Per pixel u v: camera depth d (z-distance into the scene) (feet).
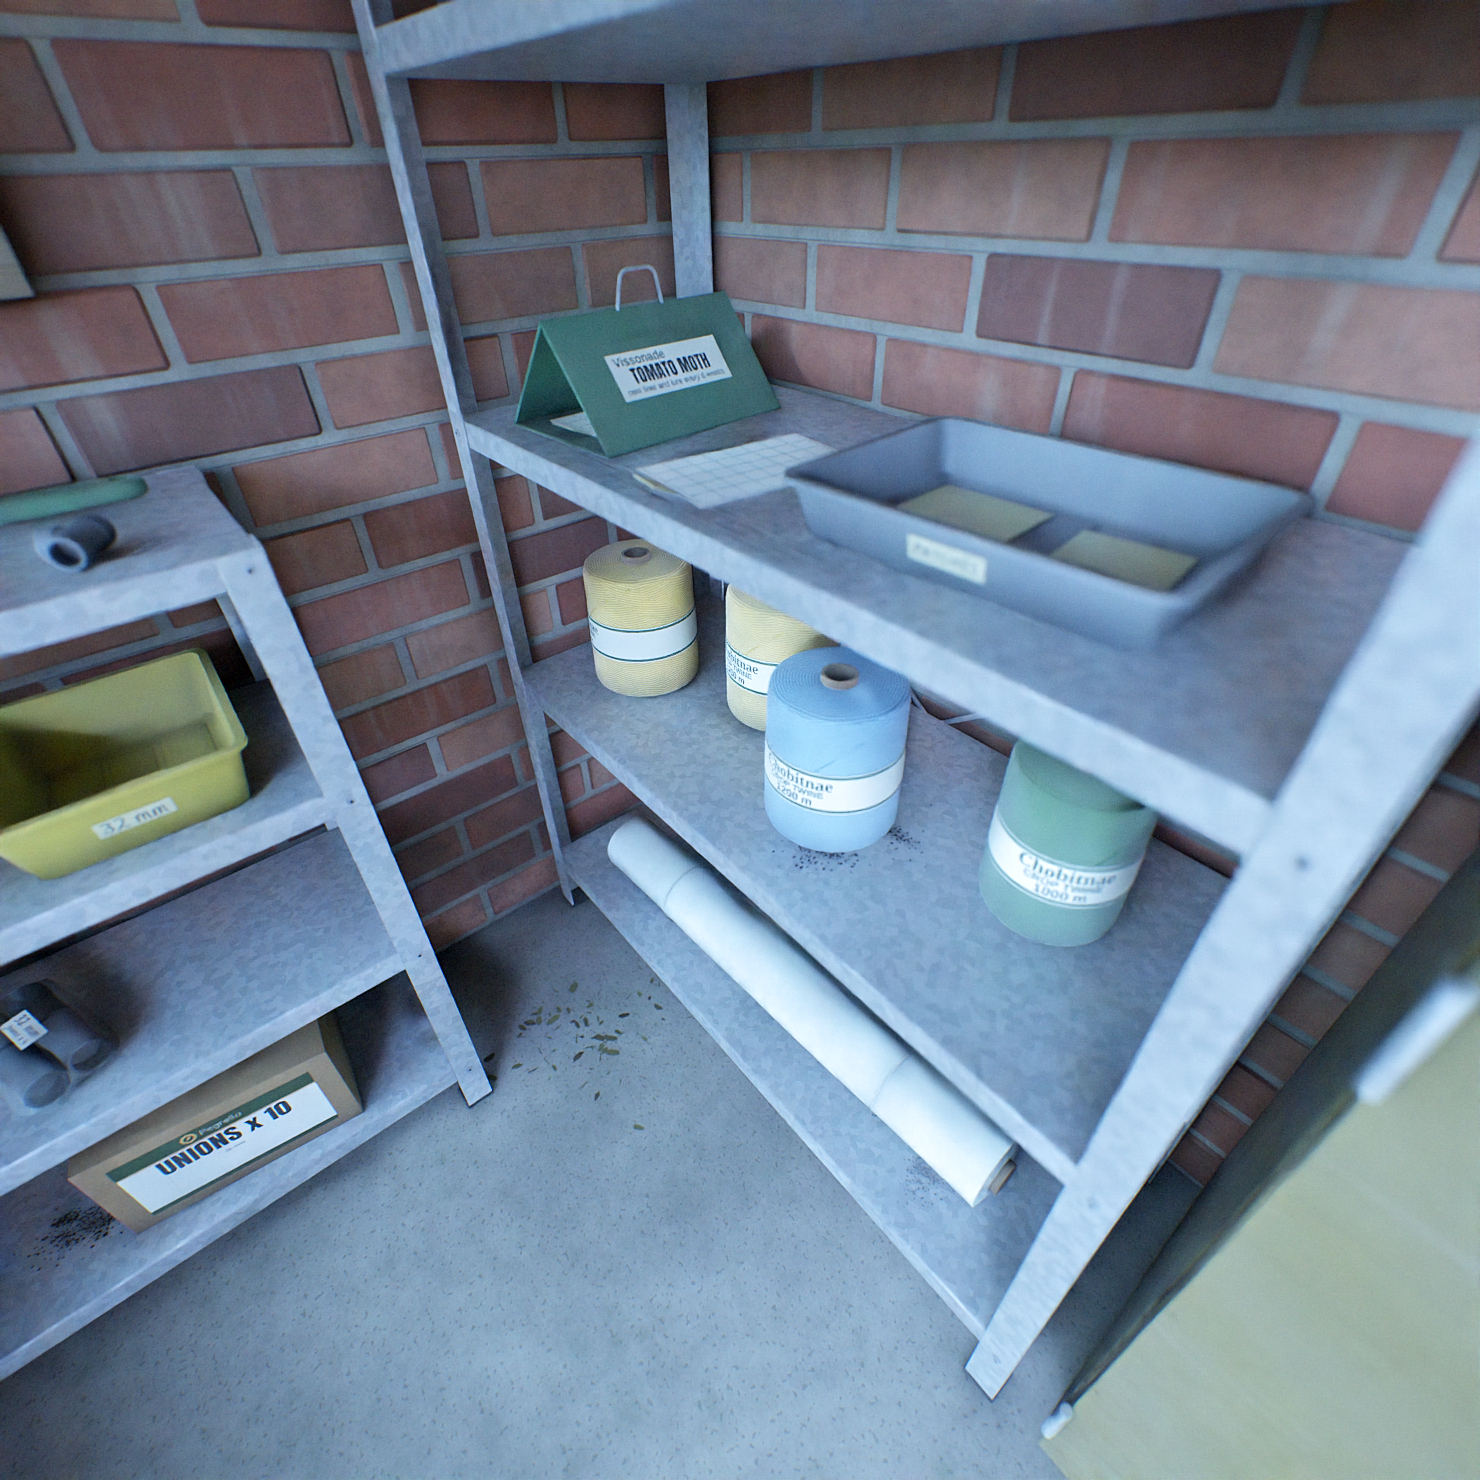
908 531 1.686
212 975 2.898
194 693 2.773
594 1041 3.926
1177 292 2.037
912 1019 2.170
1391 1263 1.213
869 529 1.773
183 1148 2.879
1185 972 1.355
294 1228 3.270
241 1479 2.648
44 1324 2.744
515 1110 3.652
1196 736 1.269
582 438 2.677
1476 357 1.661
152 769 2.579
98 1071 2.600
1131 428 2.262
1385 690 0.951
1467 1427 1.226
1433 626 0.889
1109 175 2.060
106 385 2.392
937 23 1.704
